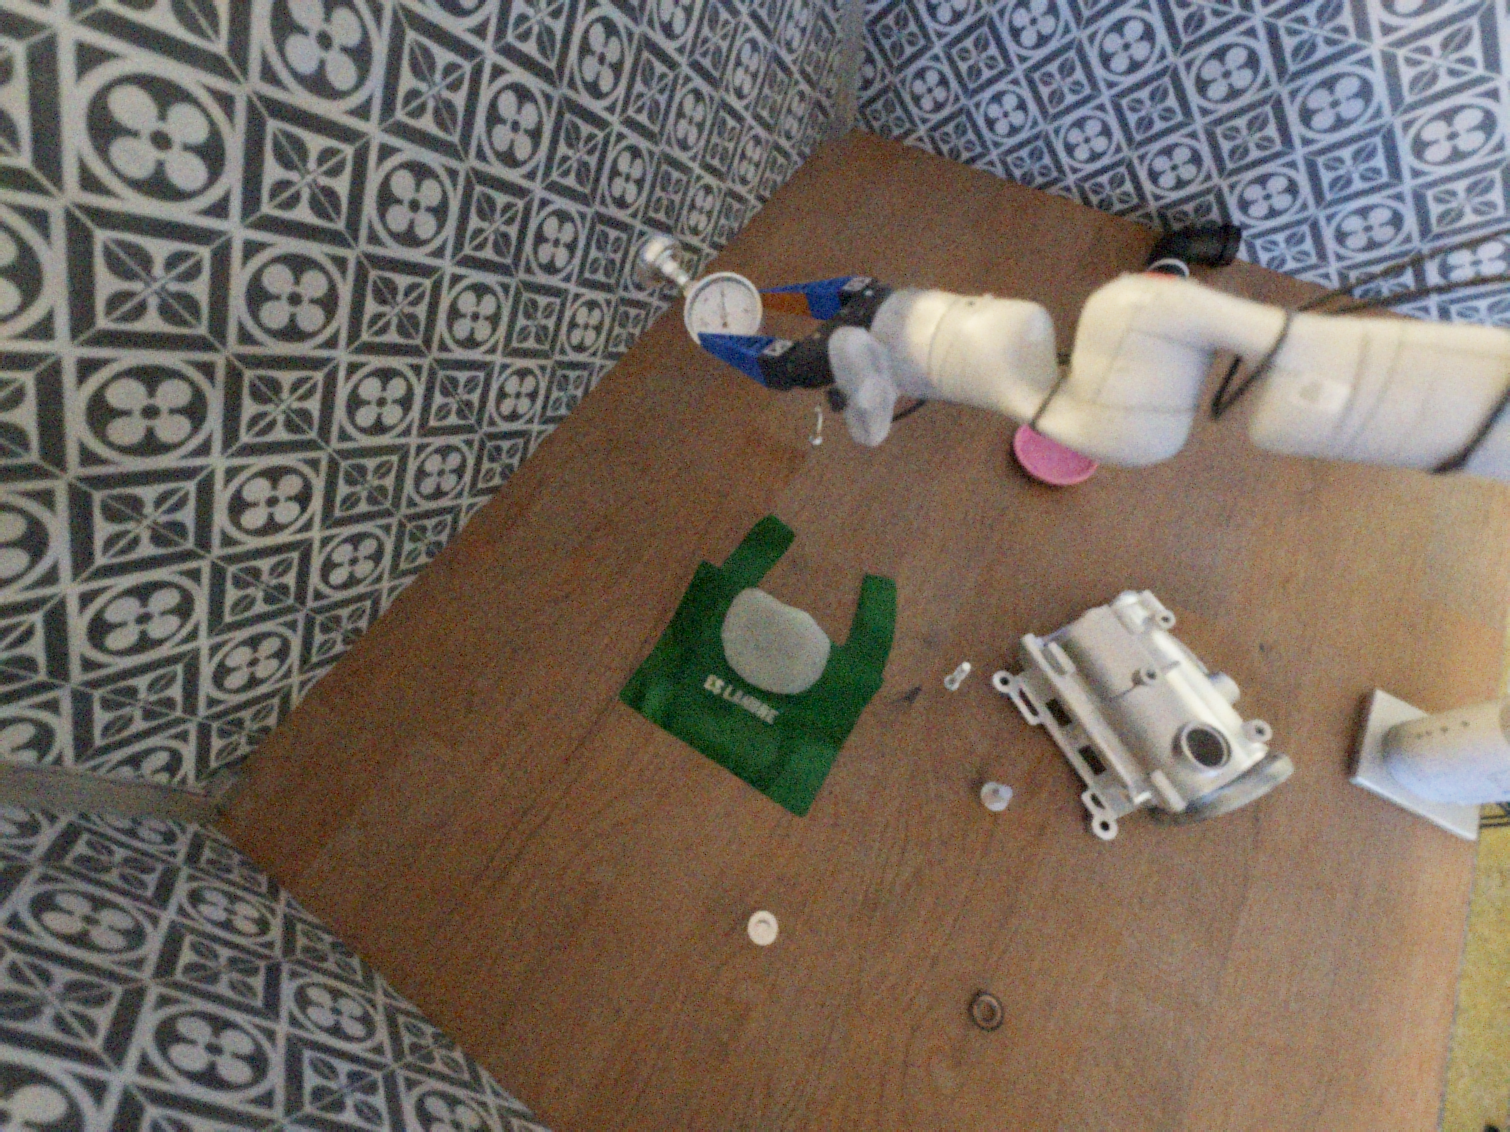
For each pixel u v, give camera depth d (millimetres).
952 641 863
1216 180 1096
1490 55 833
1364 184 997
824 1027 680
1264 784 644
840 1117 647
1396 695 819
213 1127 415
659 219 1009
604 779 795
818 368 499
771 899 733
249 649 743
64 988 440
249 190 535
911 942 712
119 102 447
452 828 774
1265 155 1035
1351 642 850
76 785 616
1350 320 323
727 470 991
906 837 759
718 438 1018
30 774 580
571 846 762
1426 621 861
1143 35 1001
